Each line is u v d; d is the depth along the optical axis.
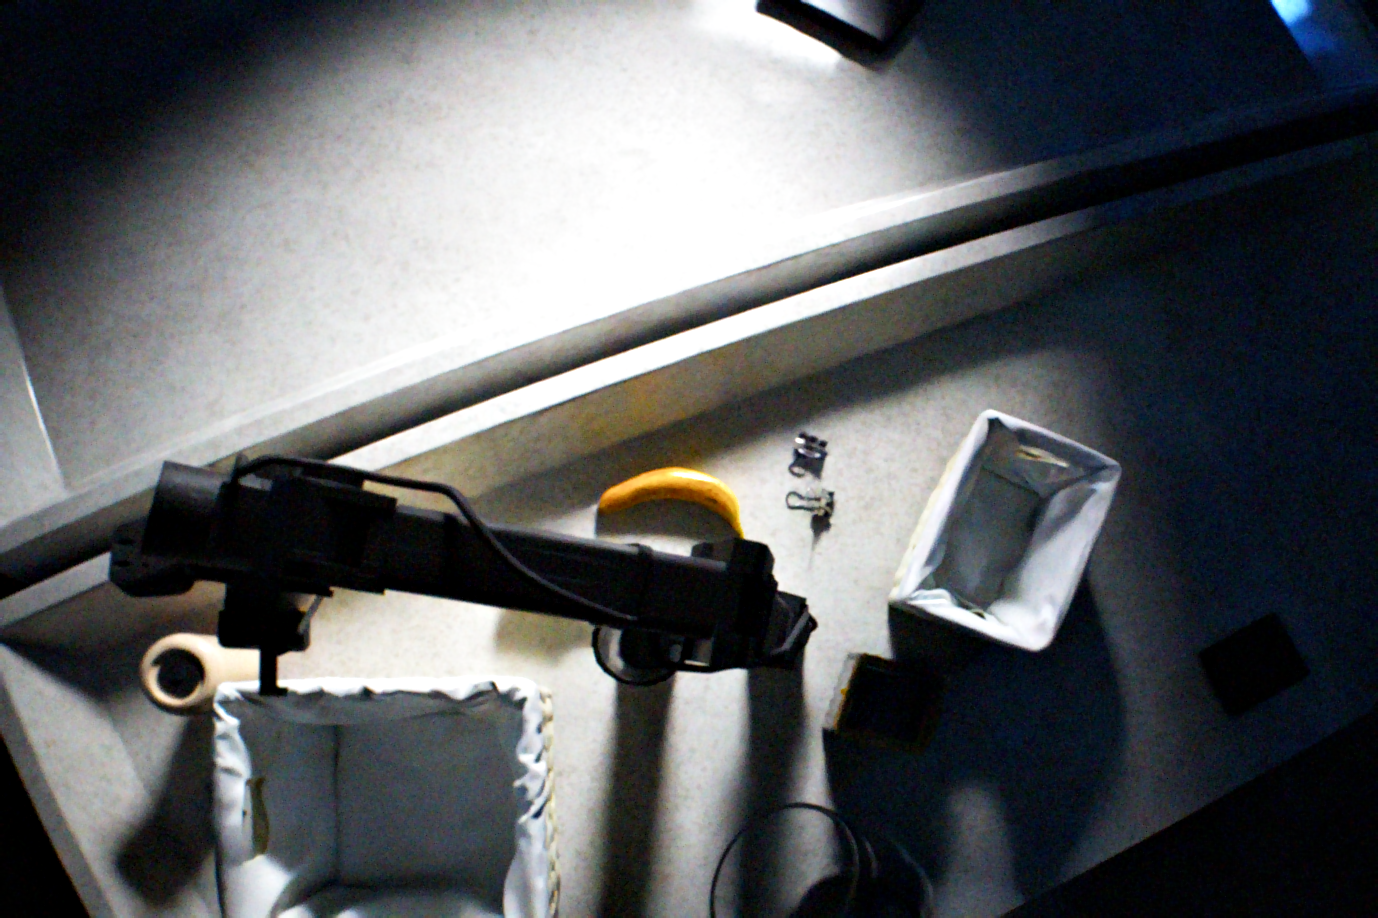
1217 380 1.192
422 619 0.923
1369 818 2.128
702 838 0.969
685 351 0.947
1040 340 1.136
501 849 0.900
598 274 1.011
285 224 0.927
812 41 1.110
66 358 0.848
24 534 0.756
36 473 0.810
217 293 0.900
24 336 0.837
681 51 1.065
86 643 0.815
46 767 0.740
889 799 1.024
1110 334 1.161
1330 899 2.078
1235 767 1.133
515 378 0.960
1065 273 1.130
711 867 0.967
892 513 1.064
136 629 0.840
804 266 1.018
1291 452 1.207
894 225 1.021
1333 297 1.257
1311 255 1.257
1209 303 1.204
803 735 1.009
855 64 1.120
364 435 0.916
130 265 0.876
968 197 1.048
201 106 0.911
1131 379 1.161
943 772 1.042
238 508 0.489
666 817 0.962
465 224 0.979
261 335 0.909
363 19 0.970
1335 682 1.183
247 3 0.934
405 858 0.877
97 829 0.761
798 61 1.102
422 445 0.870
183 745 0.843
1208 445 1.177
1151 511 1.145
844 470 1.056
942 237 1.098
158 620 0.848
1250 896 2.027
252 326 0.908
